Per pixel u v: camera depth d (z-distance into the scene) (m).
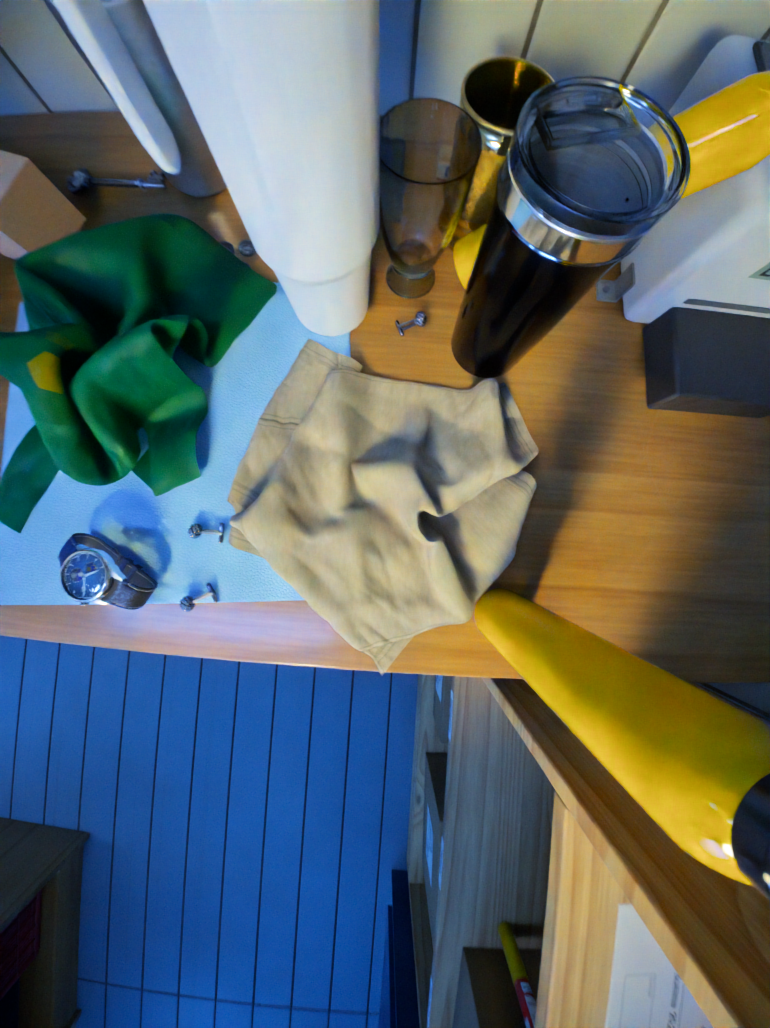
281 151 0.143
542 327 0.222
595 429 0.312
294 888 1.043
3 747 1.089
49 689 1.113
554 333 0.322
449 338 0.322
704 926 0.153
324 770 1.087
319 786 1.081
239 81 0.118
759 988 0.124
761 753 0.082
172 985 1.003
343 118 0.139
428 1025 0.573
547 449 0.310
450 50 0.298
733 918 0.155
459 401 0.312
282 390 0.306
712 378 0.276
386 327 0.323
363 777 1.084
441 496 0.284
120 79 0.138
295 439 0.291
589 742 0.129
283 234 0.190
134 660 1.125
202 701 1.111
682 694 0.107
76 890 1.016
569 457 0.309
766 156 0.178
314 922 1.030
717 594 0.295
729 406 0.287
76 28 0.118
